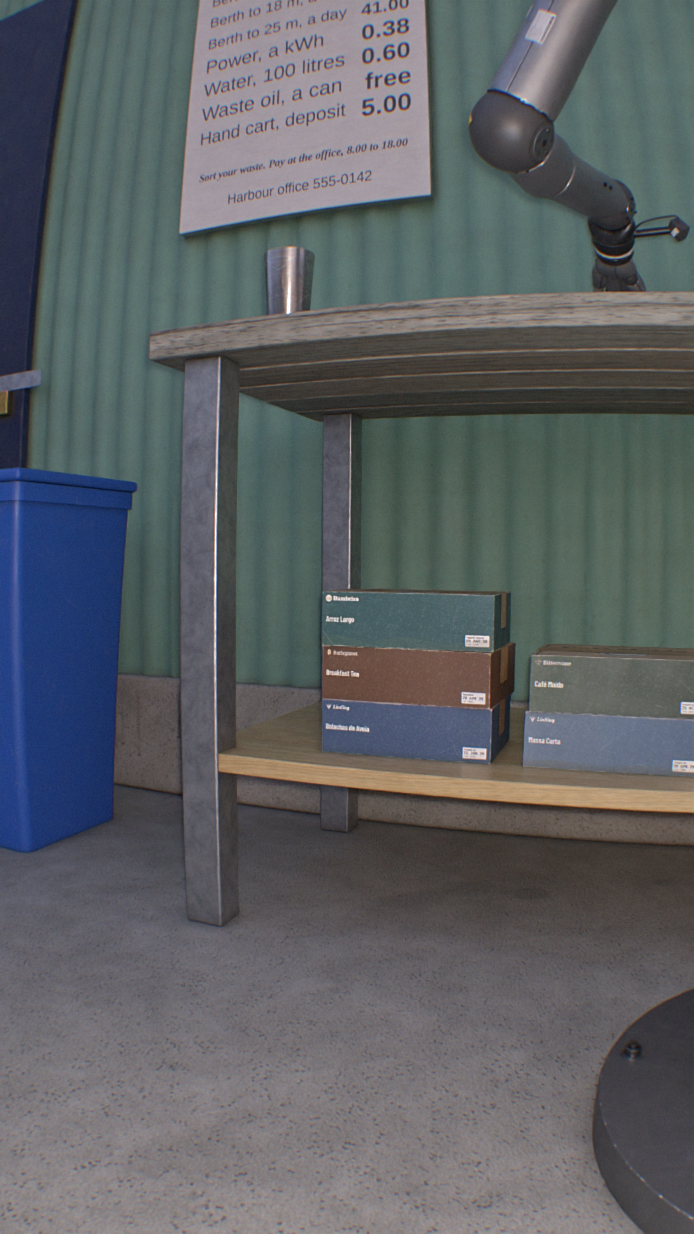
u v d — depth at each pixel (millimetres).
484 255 1630
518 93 788
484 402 1497
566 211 1573
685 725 1035
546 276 1588
